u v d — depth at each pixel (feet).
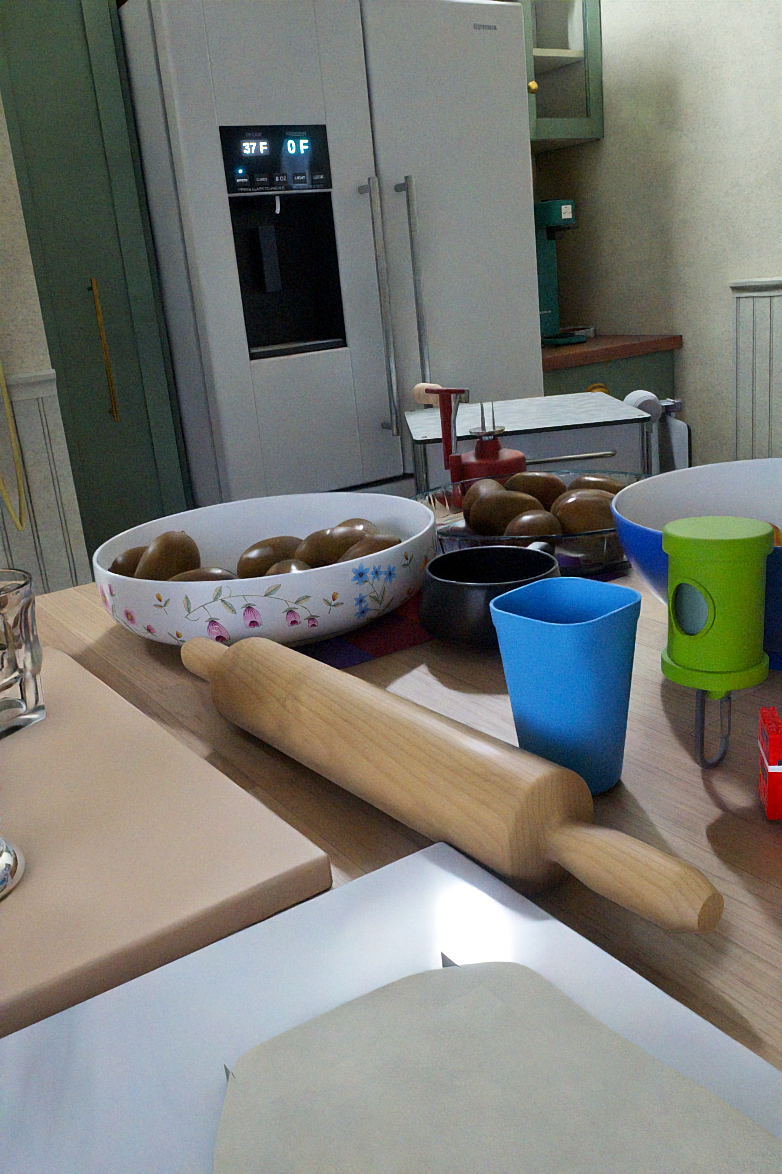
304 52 6.811
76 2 6.596
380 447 7.759
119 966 1.304
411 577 2.487
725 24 8.886
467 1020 1.075
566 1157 0.897
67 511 6.468
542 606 1.745
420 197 7.522
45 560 6.451
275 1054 1.054
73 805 1.689
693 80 9.300
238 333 6.947
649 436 6.776
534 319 8.337
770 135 8.786
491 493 3.089
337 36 6.916
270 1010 1.153
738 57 8.859
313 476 7.489
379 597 2.409
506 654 1.632
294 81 6.813
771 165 8.848
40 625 2.869
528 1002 1.092
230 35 6.515
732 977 1.224
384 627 2.561
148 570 2.555
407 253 7.555
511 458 3.708
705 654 1.593
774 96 8.664
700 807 1.603
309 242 7.523
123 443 7.350
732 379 9.726
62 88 6.654
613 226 10.534
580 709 1.579
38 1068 1.099
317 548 2.601
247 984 1.201
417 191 7.498
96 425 7.217
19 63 6.484
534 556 2.478
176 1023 1.147
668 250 10.013
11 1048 1.133
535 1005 1.087
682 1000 1.195
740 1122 0.914
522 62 7.782
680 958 1.267
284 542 2.720
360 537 2.649
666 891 1.209
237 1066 1.043
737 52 8.855
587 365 9.631
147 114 6.820
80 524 6.531
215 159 6.621
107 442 7.284
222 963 1.243
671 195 9.822
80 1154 0.980
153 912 1.372
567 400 7.223
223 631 2.323
